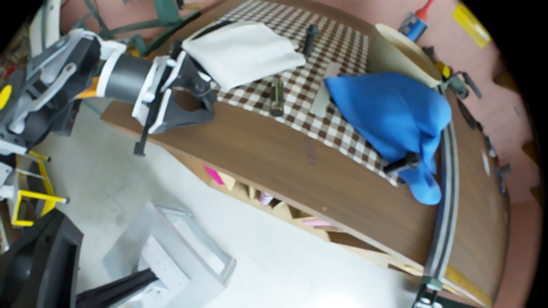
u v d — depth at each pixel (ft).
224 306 3.281
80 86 0.324
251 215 3.517
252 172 0.721
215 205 3.544
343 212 0.700
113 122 0.768
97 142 3.788
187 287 1.862
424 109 0.465
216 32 0.694
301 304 3.277
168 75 0.516
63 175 3.685
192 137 0.744
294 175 0.720
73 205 3.556
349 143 0.735
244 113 0.758
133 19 1.643
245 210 3.530
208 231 3.479
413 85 0.479
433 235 0.664
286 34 0.849
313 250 3.423
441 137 0.729
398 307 3.178
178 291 1.854
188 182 3.606
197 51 0.641
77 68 0.241
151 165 3.664
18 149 0.220
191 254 1.912
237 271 3.379
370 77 0.659
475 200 0.702
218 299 3.301
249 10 0.914
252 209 3.532
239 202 3.550
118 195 3.581
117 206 3.548
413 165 0.519
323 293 3.301
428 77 0.432
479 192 0.712
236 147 0.736
